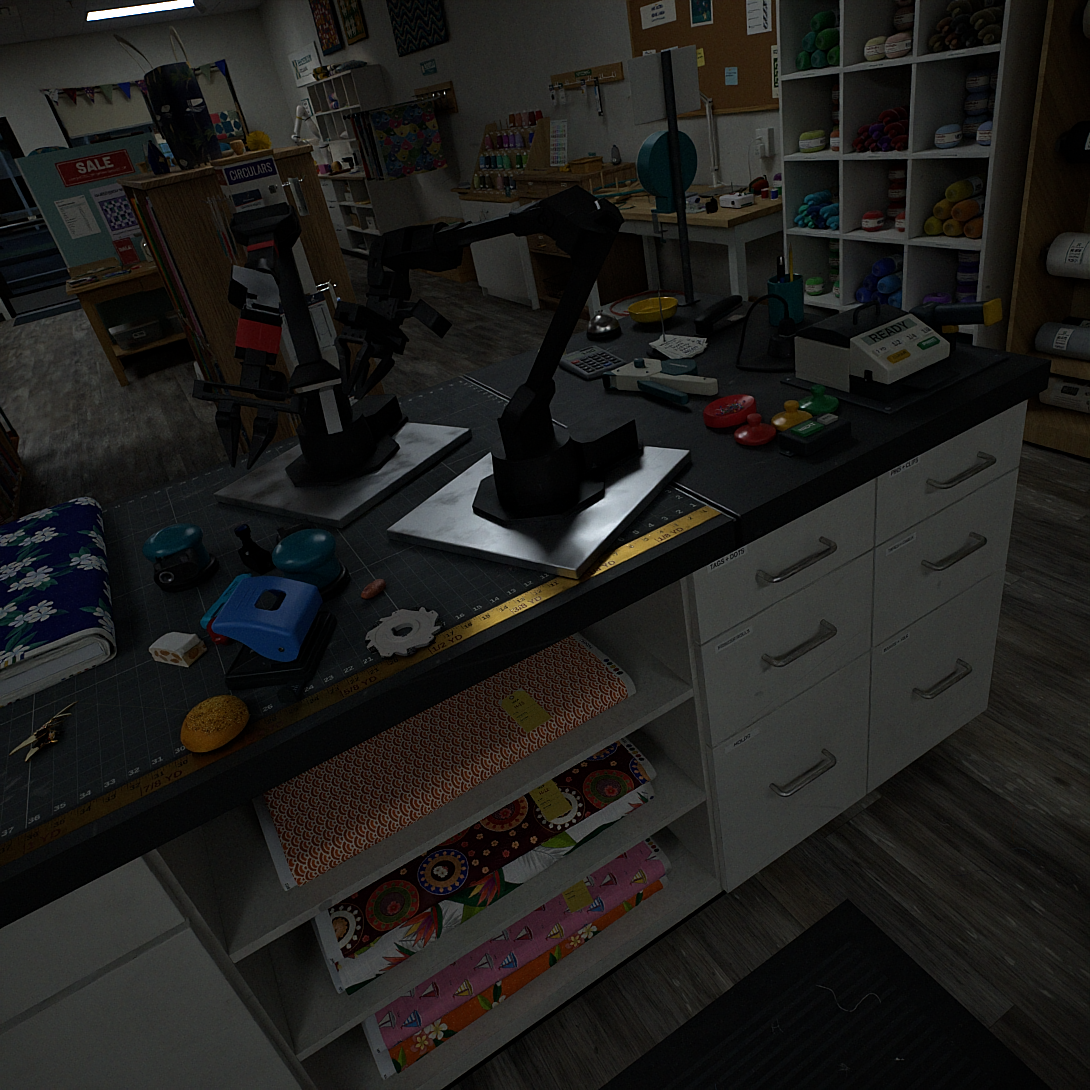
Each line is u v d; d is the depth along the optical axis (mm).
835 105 3284
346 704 907
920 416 1254
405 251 1092
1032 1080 1251
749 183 3745
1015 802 1670
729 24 3738
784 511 1143
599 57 4688
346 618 1060
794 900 1576
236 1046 1030
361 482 1389
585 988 1489
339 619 1061
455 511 1229
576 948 1413
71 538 1326
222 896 1071
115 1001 913
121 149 6175
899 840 1645
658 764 1447
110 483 4342
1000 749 1791
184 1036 982
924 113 2797
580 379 1683
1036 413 2891
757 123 3848
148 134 6224
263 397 1221
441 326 1106
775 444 1263
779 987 1430
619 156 4769
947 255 3131
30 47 9386
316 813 1109
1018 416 1394
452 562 1134
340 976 1151
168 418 5188
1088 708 1844
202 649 1047
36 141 9713
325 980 1204
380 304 1124
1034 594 2211
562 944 1399
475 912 1230
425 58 6673
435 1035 1306
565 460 1170
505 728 1186
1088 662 1963
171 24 9940
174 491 1565
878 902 1540
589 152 5160
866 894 1558
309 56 9187
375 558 1185
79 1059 918
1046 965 1390
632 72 1724
